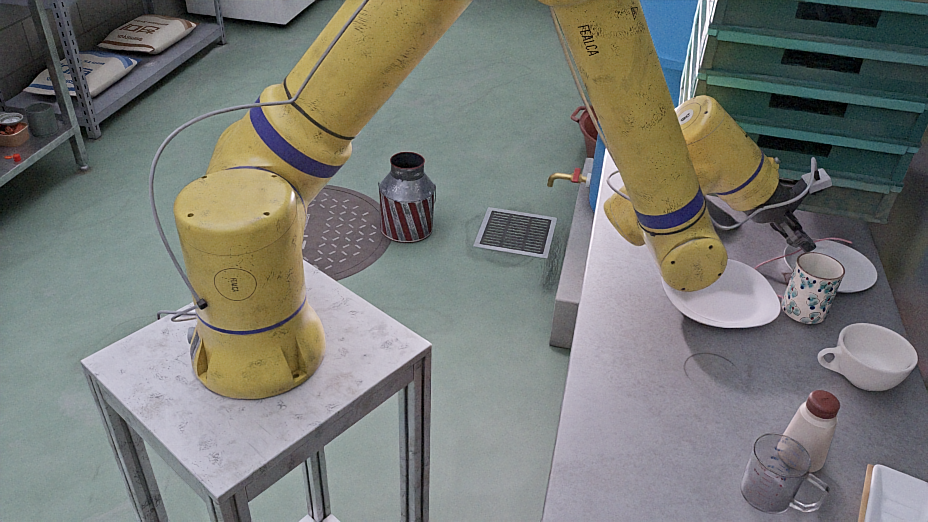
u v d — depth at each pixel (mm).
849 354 1119
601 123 1017
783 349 1221
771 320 1246
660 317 1273
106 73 3649
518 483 2070
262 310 1037
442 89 4096
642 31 925
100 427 2172
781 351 1217
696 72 1320
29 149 3000
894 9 1167
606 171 1659
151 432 1047
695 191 1072
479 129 3737
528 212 3154
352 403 1108
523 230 3043
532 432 2214
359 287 2720
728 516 967
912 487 962
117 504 1972
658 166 1023
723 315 1276
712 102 1179
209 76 4122
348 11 1027
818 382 1164
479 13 5085
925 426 1100
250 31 4674
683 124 1196
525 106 3964
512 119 3837
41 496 1983
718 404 1120
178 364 1152
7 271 2721
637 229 1254
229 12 4685
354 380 1138
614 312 1279
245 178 1044
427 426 1313
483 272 2817
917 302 1999
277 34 4650
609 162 1692
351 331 1224
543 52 4572
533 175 3398
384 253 2889
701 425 1086
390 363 1170
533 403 2305
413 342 1209
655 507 973
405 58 1043
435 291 2718
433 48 4559
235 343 1062
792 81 1268
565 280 2468
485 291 2728
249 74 4162
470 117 3838
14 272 2718
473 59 4445
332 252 2876
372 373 1151
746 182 1220
